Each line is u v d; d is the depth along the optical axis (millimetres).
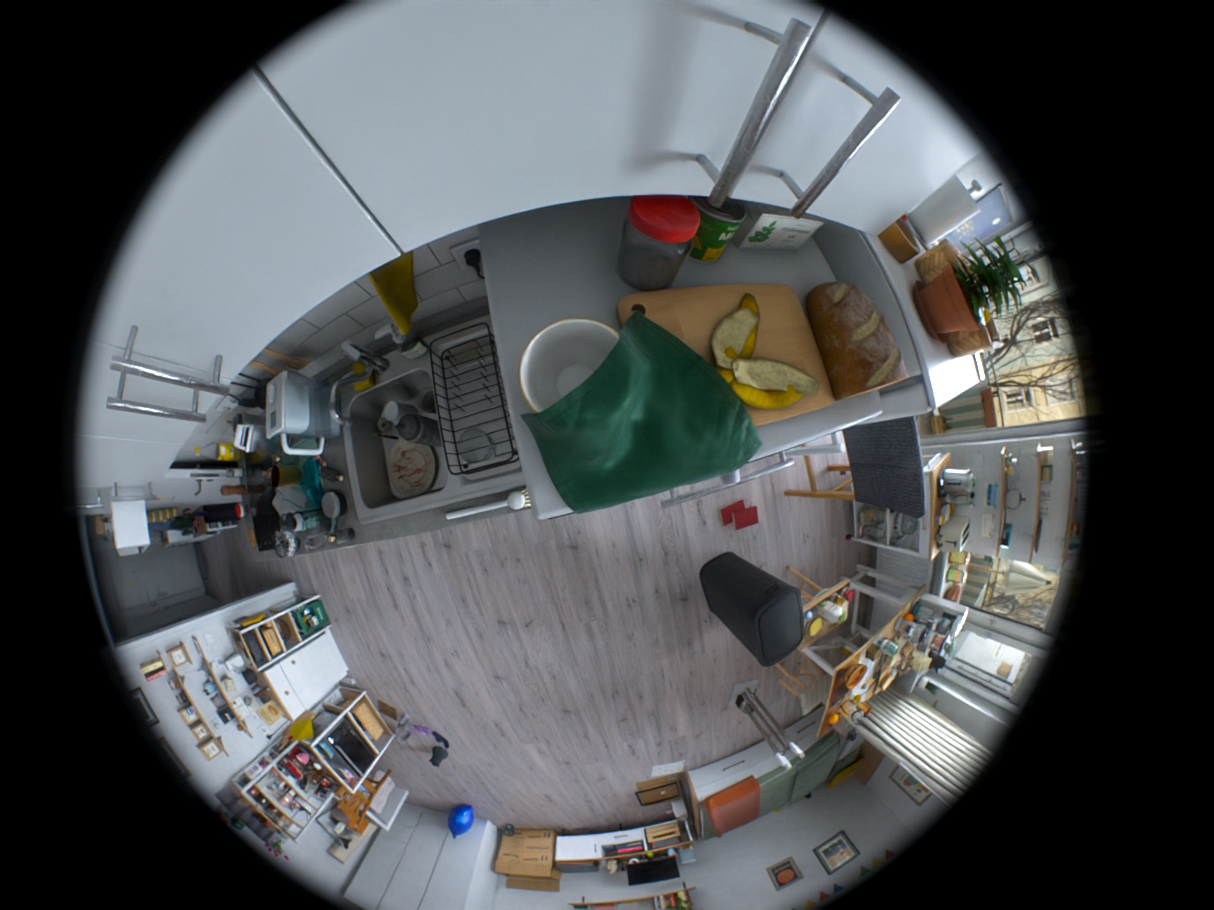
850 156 63
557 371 277
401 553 1607
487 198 152
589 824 1486
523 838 1305
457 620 1593
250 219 55
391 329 563
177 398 105
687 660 1586
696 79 61
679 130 108
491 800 1504
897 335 247
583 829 1479
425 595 1598
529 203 169
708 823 997
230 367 154
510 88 67
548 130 104
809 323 290
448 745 1507
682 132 110
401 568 1604
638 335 262
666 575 1609
